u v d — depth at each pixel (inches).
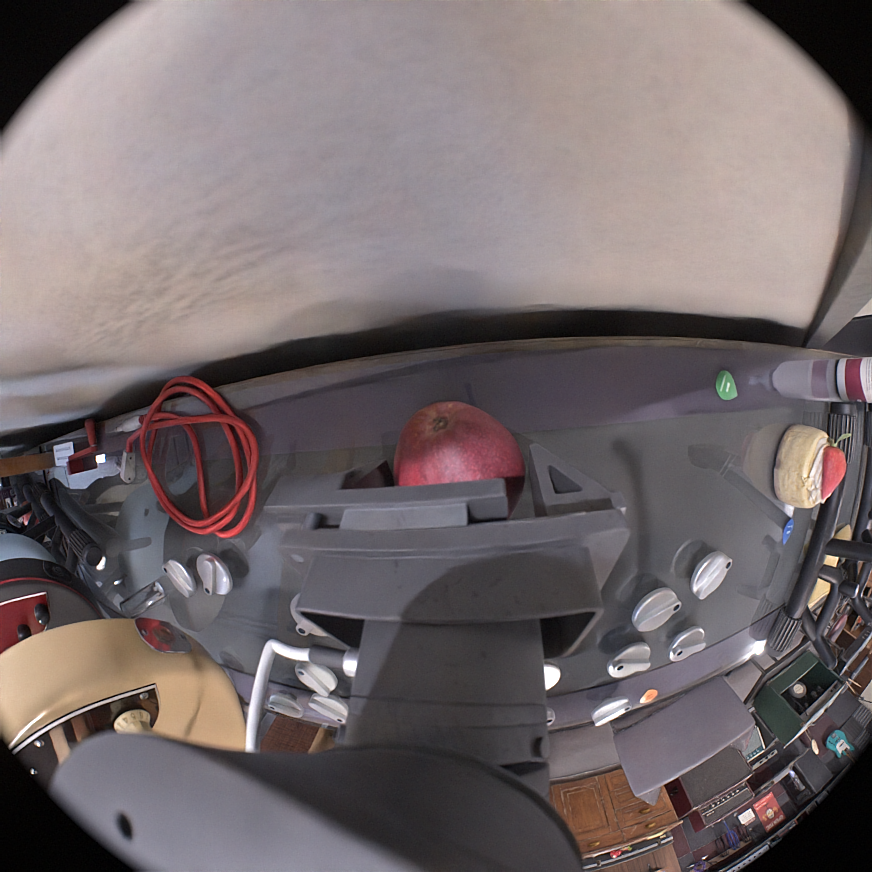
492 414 7.49
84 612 5.63
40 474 11.13
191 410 8.26
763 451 6.88
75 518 10.57
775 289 3.89
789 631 5.82
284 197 2.25
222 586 7.90
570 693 8.48
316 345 9.42
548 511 4.14
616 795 39.02
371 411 7.73
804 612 5.54
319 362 12.72
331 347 10.12
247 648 9.60
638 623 6.71
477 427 5.03
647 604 6.77
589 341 7.09
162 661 3.46
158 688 3.11
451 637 2.38
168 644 3.95
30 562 3.84
